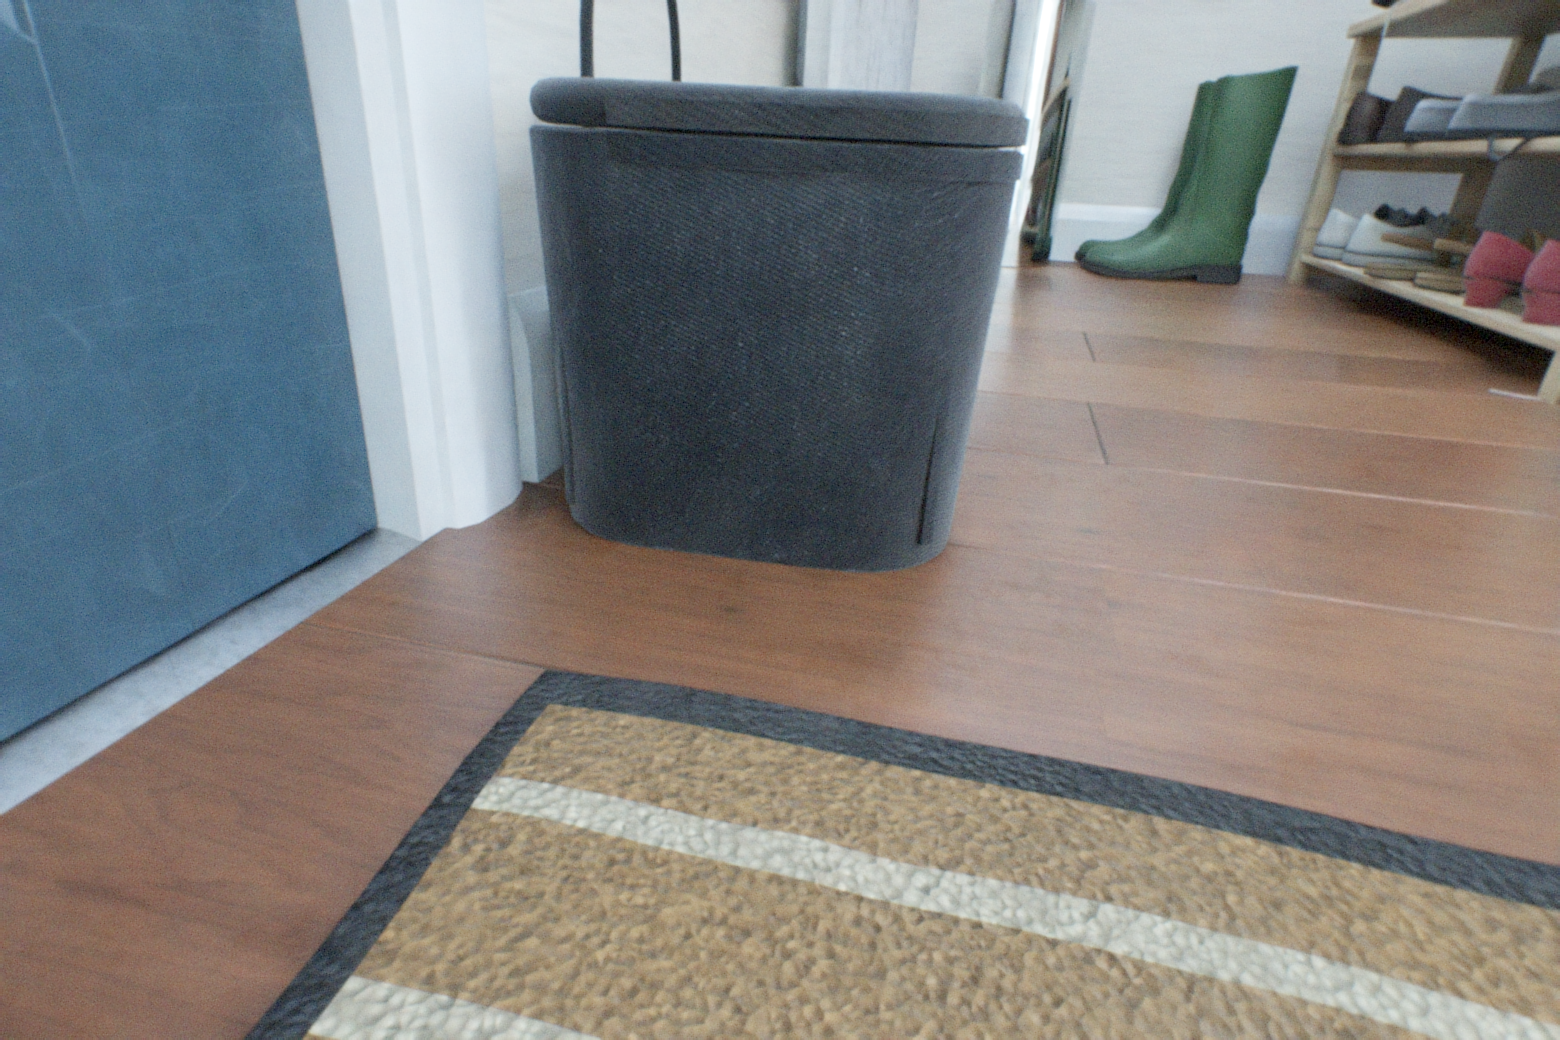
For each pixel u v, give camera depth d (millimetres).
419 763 315
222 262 363
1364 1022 230
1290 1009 233
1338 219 1582
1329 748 350
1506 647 433
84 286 311
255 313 383
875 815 287
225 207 361
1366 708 377
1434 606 470
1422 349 1148
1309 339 1184
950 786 302
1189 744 347
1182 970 241
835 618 425
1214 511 582
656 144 394
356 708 342
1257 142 1587
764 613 426
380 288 430
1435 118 1275
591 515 494
